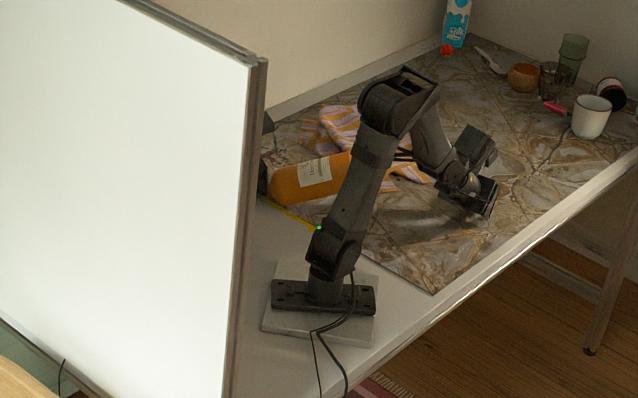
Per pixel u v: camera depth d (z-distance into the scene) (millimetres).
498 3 2913
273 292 1848
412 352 3028
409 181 2263
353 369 1746
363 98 1712
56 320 1655
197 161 1268
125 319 1517
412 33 2847
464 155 1965
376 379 2915
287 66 2455
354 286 1811
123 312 1514
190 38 1193
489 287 3336
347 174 1767
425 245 2067
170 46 1220
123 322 1524
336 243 1775
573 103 2676
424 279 1972
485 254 2066
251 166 1244
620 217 3418
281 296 1842
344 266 1791
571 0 2766
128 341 1535
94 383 1664
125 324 1523
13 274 1691
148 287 1446
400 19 2764
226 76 1176
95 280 1531
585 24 2766
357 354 1777
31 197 1562
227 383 1428
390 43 2779
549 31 2842
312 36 2481
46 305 1658
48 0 1344
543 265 3093
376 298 1887
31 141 1502
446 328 3138
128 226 1421
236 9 2216
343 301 1851
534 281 3393
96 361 1620
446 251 2058
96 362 1622
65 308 1622
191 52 1200
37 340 1737
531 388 2962
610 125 2597
